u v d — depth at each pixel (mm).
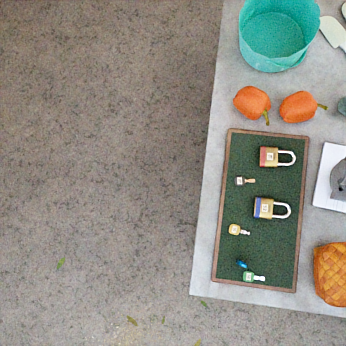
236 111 1068
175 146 1643
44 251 1638
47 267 1628
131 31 1731
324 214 1010
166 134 1654
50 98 1726
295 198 1009
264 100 999
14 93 1746
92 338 1573
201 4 1716
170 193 1619
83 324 1583
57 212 1655
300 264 1000
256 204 998
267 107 1028
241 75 1080
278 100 1061
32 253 1642
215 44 1685
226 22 1104
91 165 1668
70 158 1681
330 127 1038
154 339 1549
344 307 909
